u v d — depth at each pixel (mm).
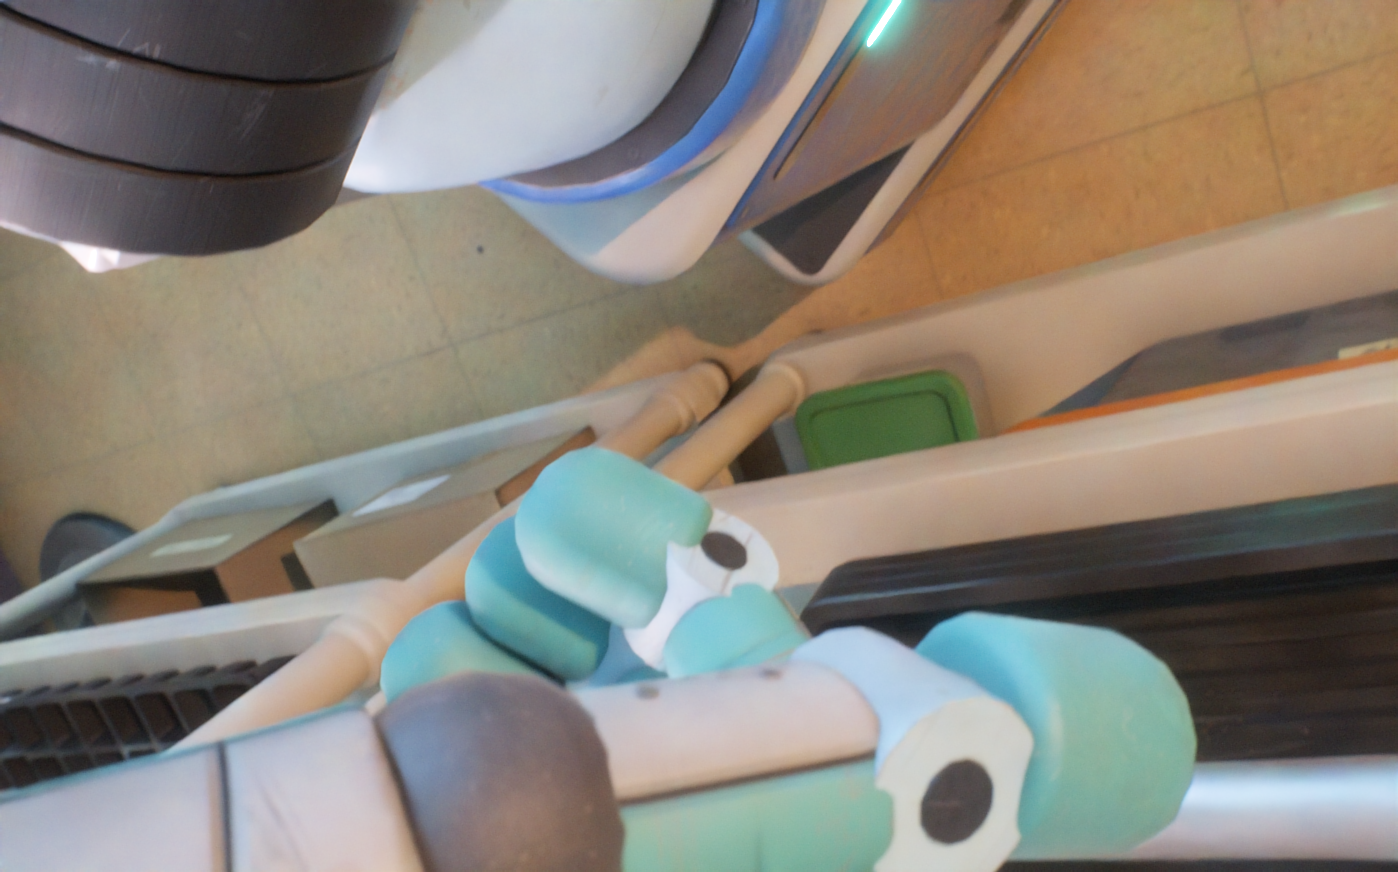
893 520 610
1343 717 509
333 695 712
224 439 1621
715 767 91
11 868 70
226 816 75
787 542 646
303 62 237
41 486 1876
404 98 318
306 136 255
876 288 1106
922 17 503
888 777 97
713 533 151
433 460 1317
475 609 165
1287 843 177
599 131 364
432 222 1311
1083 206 995
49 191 231
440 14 303
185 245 255
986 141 1009
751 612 142
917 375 894
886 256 1090
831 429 945
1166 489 540
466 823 80
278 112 242
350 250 1382
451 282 1333
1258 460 516
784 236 930
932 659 118
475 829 80
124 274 1581
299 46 233
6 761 958
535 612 161
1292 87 891
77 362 1704
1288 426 505
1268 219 870
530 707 88
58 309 1676
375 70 264
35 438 1830
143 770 80
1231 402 534
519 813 81
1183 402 557
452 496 1103
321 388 1496
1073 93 963
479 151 341
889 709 100
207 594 1561
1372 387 496
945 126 844
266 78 233
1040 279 958
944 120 842
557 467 151
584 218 480
